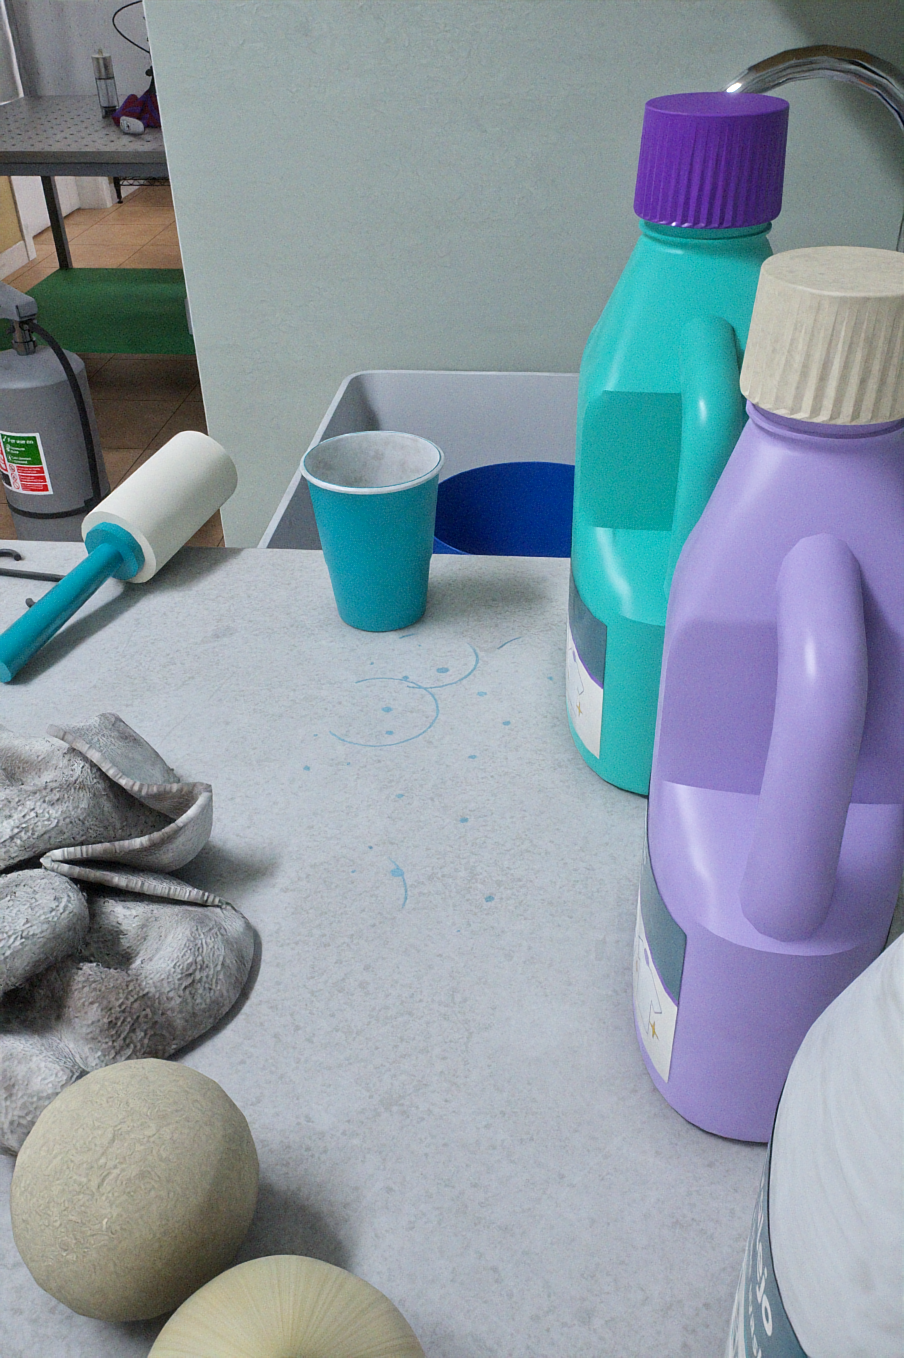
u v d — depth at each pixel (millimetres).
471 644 683
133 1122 339
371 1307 316
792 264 336
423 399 1363
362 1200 397
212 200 1309
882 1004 226
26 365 2171
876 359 320
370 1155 411
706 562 353
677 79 1192
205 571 762
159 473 746
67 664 675
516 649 677
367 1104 428
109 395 3752
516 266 1314
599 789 572
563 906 508
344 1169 407
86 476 2297
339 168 1275
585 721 571
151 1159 334
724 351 483
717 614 349
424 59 1206
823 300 315
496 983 473
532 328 1352
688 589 360
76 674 666
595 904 508
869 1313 218
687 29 1166
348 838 547
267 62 1223
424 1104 428
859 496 340
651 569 521
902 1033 217
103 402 3703
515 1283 373
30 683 659
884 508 341
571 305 1332
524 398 1350
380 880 524
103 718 559
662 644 513
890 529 341
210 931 472
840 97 1186
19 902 444
